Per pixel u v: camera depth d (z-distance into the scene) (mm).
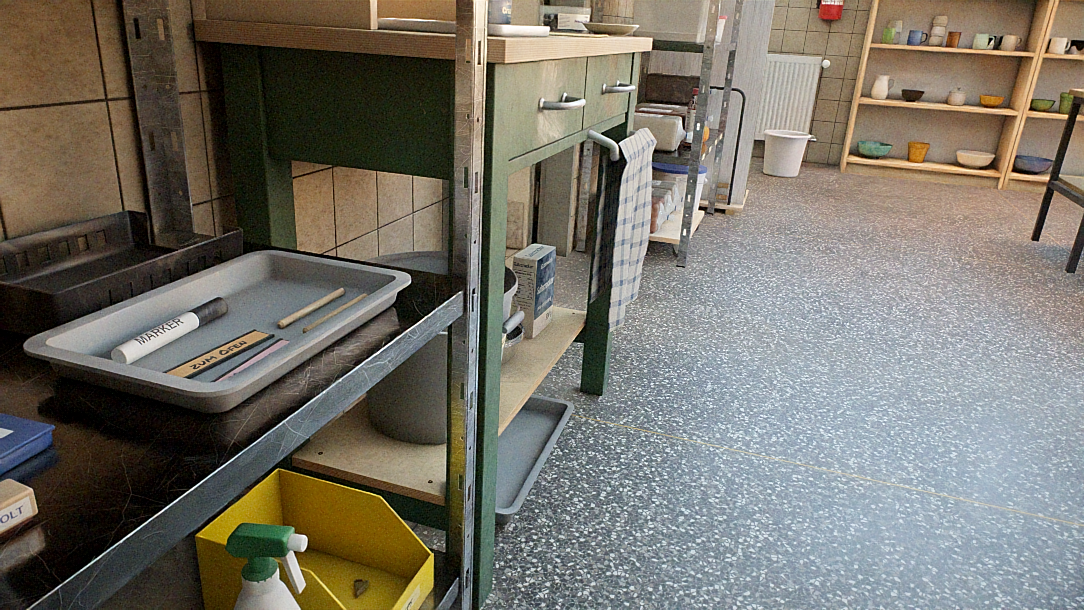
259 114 1001
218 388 525
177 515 456
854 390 1978
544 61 1046
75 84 836
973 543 1396
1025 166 4863
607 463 1586
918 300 2697
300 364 634
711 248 3199
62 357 558
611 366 2038
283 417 551
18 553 402
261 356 630
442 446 1247
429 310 766
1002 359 2228
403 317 744
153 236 955
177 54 964
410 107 933
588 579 1251
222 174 1077
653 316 2409
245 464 511
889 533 1411
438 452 1230
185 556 983
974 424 1836
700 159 2838
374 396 1249
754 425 1773
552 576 1253
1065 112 4696
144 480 469
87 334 619
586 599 1207
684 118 3039
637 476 1546
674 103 3470
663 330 2301
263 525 685
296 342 604
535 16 2692
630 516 1418
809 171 5161
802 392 1951
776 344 2244
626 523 1398
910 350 2255
